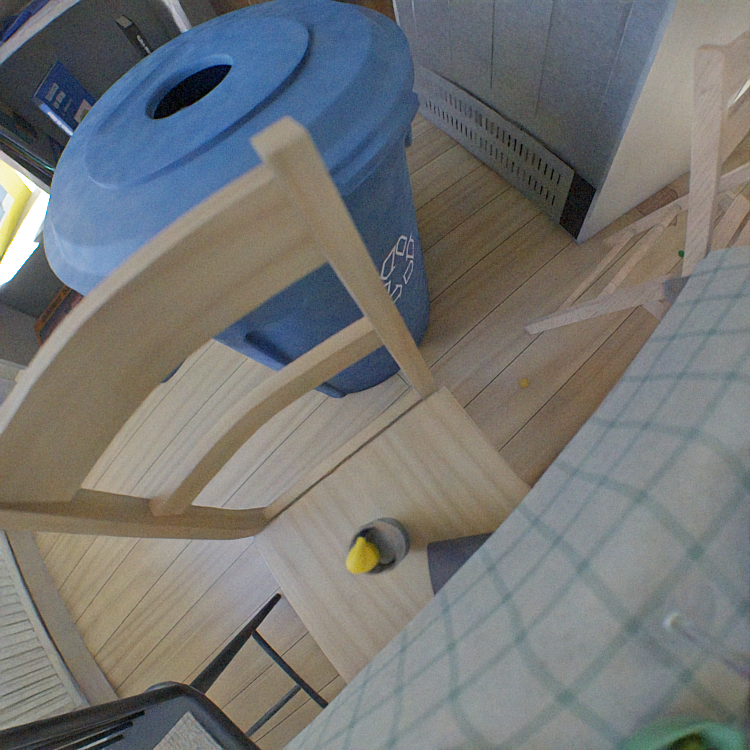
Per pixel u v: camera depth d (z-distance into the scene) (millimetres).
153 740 407
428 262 1077
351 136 318
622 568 201
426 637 299
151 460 954
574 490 322
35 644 619
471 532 494
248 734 642
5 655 524
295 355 633
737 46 235
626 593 196
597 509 264
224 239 180
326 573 480
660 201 1136
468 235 1096
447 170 1155
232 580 888
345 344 341
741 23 483
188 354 238
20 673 530
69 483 207
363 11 382
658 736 146
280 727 798
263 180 166
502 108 882
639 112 602
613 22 472
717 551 203
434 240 1093
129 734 405
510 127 907
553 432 974
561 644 191
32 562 826
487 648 227
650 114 632
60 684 609
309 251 234
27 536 865
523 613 233
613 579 200
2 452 143
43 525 191
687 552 201
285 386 337
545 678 186
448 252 1084
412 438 519
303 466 956
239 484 944
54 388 159
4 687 473
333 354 342
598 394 995
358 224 444
